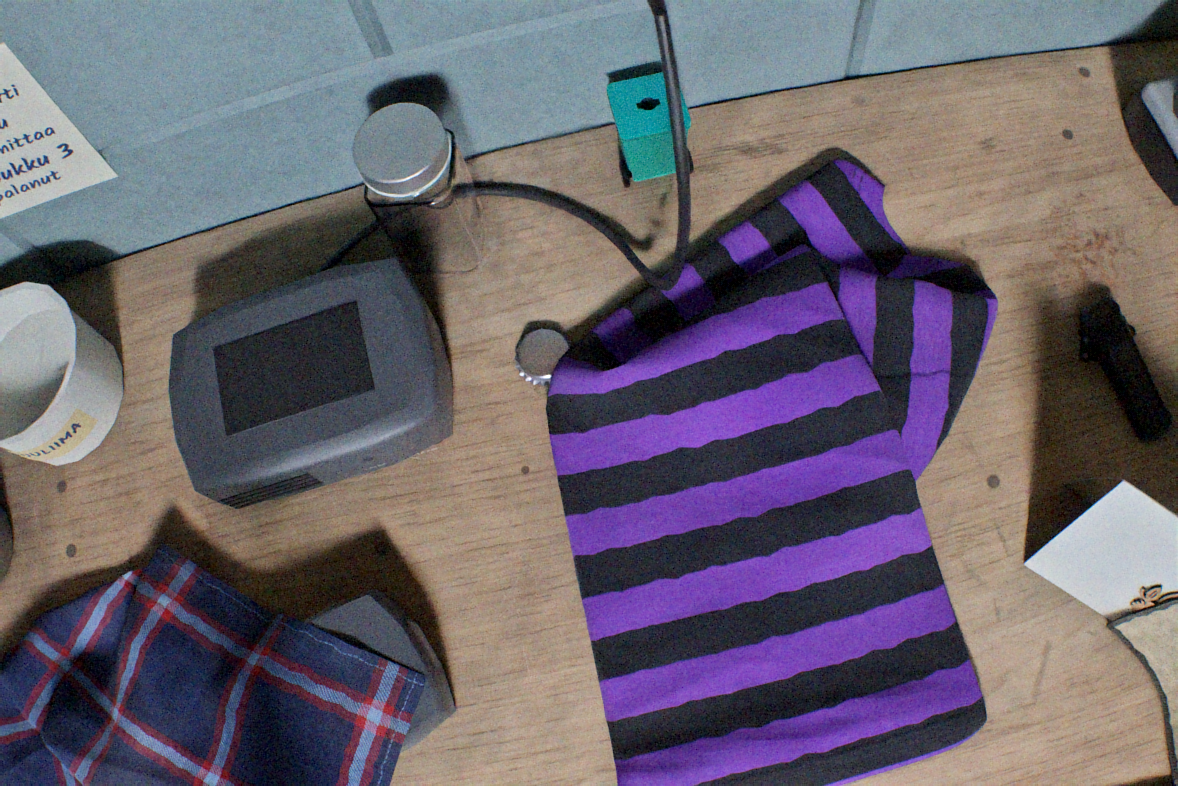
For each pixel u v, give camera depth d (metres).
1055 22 0.527
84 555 0.507
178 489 0.514
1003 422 0.488
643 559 0.479
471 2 0.435
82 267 0.563
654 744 0.448
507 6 0.444
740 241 0.514
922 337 0.481
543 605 0.481
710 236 0.531
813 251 0.511
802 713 0.447
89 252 0.549
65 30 0.371
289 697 0.439
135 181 0.497
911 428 0.473
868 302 0.495
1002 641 0.456
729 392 0.480
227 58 0.427
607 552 0.480
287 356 0.479
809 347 0.481
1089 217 0.517
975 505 0.477
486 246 0.539
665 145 0.506
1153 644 0.434
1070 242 0.514
